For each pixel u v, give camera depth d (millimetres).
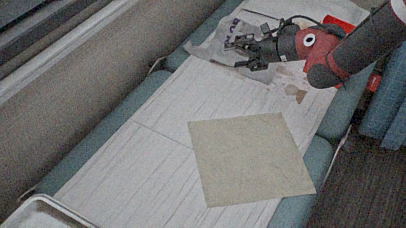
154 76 1451
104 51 1287
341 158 2327
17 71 976
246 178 1186
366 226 2050
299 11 1685
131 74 1486
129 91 1520
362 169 2286
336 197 2151
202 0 1767
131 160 1200
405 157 2367
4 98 940
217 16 1724
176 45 1715
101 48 1268
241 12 1751
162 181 1160
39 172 1236
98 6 1178
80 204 1091
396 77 1950
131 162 1195
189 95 1395
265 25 1332
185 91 1407
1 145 1054
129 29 1362
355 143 2409
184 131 1288
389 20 911
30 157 1172
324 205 2113
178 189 1146
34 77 998
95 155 1202
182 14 1654
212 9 1898
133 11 1342
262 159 1236
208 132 1291
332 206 2113
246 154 1244
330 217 2069
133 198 1117
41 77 1086
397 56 1884
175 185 1154
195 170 1193
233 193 1149
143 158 1207
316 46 1161
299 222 1118
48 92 1133
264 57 1273
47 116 1168
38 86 1089
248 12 1755
